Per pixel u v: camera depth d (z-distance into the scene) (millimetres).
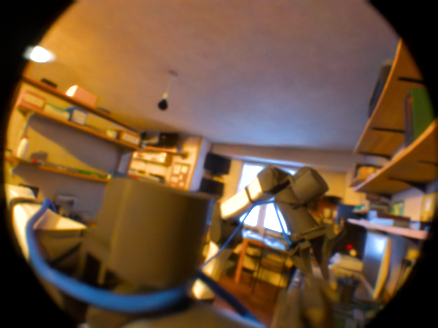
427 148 493
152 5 1034
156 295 93
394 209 1278
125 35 1344
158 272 94
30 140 1201
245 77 1589
